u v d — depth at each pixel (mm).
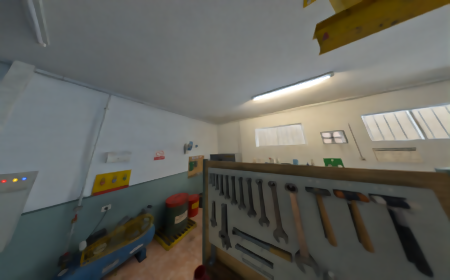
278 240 533
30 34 811
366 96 1985
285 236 522
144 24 775
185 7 691
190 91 1698
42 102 1122
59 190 1113
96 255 1057
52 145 1125
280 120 2765
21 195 881
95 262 1042
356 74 1434
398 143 1689
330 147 2127
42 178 1049
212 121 3644
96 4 661
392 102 1802
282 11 731
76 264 981
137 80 1385
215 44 945
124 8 684
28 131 1033
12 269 876
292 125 2675
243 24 799
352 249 425
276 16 757
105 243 1100
